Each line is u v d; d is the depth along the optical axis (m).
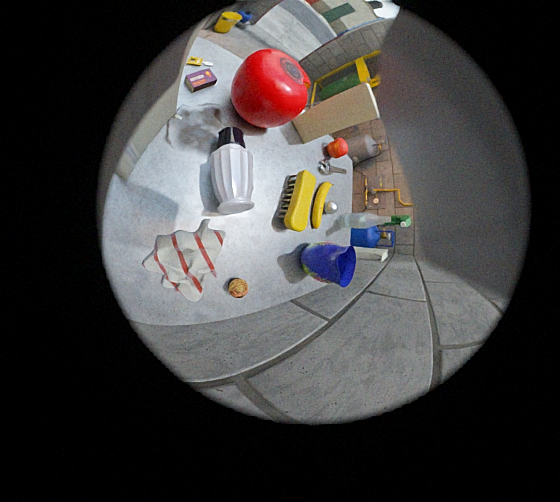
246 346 0.120
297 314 0.230
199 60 0.113
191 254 0.121
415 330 0.150
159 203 0.114
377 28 0.799
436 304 0.217
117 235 0.056
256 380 0.068
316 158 0.401
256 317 0.196
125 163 0.057
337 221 0.486
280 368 0.094
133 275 0.067
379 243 1.346
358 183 1.653
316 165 0.399
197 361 0.059
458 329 0.101
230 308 0.176
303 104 0.192
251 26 0.804
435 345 0.095
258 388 0.057
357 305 0.276
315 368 0.100
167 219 0.123
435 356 0.073
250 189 0.167
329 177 0.456
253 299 0.215
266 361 0.102
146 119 0.060
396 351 0.114
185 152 0.141
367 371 0.088
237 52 0.816
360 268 0.650
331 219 0.452
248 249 0.221
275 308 0.241
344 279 0.288
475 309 0.123
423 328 0.148
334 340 0.158
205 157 0.167
